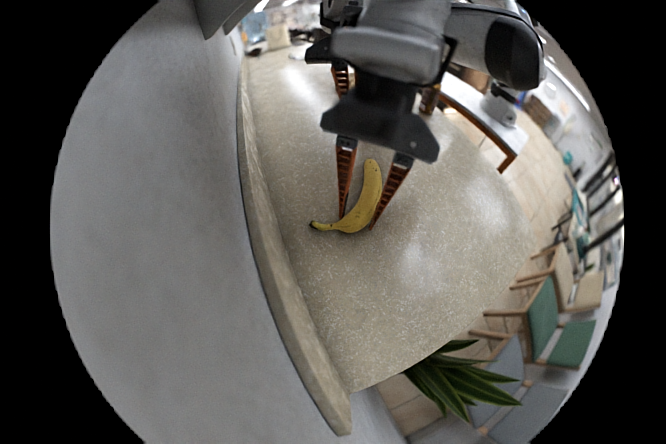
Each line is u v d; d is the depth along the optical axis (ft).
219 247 0.370
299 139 1.238
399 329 0.739
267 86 1.760
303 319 0.621
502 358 1.450
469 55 0.280
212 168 0.452
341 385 0.585
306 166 1.125
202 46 0.368
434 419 2.096
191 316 0.189
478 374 1.019
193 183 0.324
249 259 0.529
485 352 2.687
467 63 0.333
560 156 6.392
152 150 0.179
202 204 0.348
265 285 0.528
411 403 2.441
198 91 0.387
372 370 0.664
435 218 0.953
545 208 4.168
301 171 1.110
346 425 0.331
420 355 0.674
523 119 7.642
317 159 1.145
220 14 0.268
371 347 0.713
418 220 0.952
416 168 1.098
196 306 0.211
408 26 0.213
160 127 0.199
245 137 0.828
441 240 0.900
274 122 1.361
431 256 0.869
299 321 0.560
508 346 1.531
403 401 2.494
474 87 4.702
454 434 1.255
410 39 0.178
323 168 1.111
